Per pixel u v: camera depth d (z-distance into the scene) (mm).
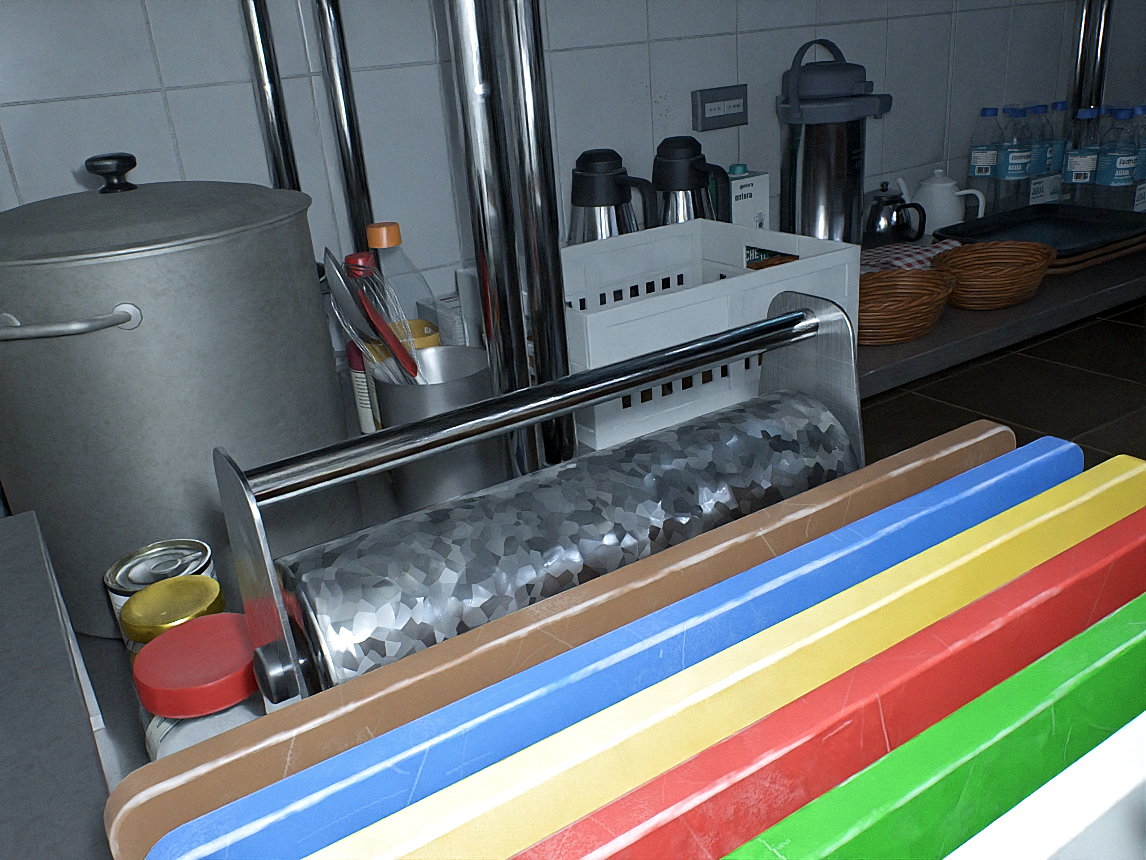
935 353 1317
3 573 570
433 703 308
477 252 834
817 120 1632
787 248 1327
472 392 898
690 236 1471
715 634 326
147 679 532
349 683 302
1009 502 404
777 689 302
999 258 1563
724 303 1131
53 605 531
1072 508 372
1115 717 297
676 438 499
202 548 726
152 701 528
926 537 378
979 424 446
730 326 1142
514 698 289
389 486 1045
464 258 1576
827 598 354
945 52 2051
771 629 311
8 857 362
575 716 301
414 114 1462
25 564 579
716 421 515
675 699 282
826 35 1859
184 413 741
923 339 1355
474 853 251
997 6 2098
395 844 240
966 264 1558
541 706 292
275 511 809
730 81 1766
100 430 728
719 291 1117
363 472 409
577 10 1561
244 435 774
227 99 1315
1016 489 404
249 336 760
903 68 1997
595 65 1606
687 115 1736
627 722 275
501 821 253
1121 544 341
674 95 1709
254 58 1247
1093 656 285
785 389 554
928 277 1427
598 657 304
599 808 246
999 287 1427
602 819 242
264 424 785
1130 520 356
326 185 1421
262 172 1367
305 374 819
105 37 1218
